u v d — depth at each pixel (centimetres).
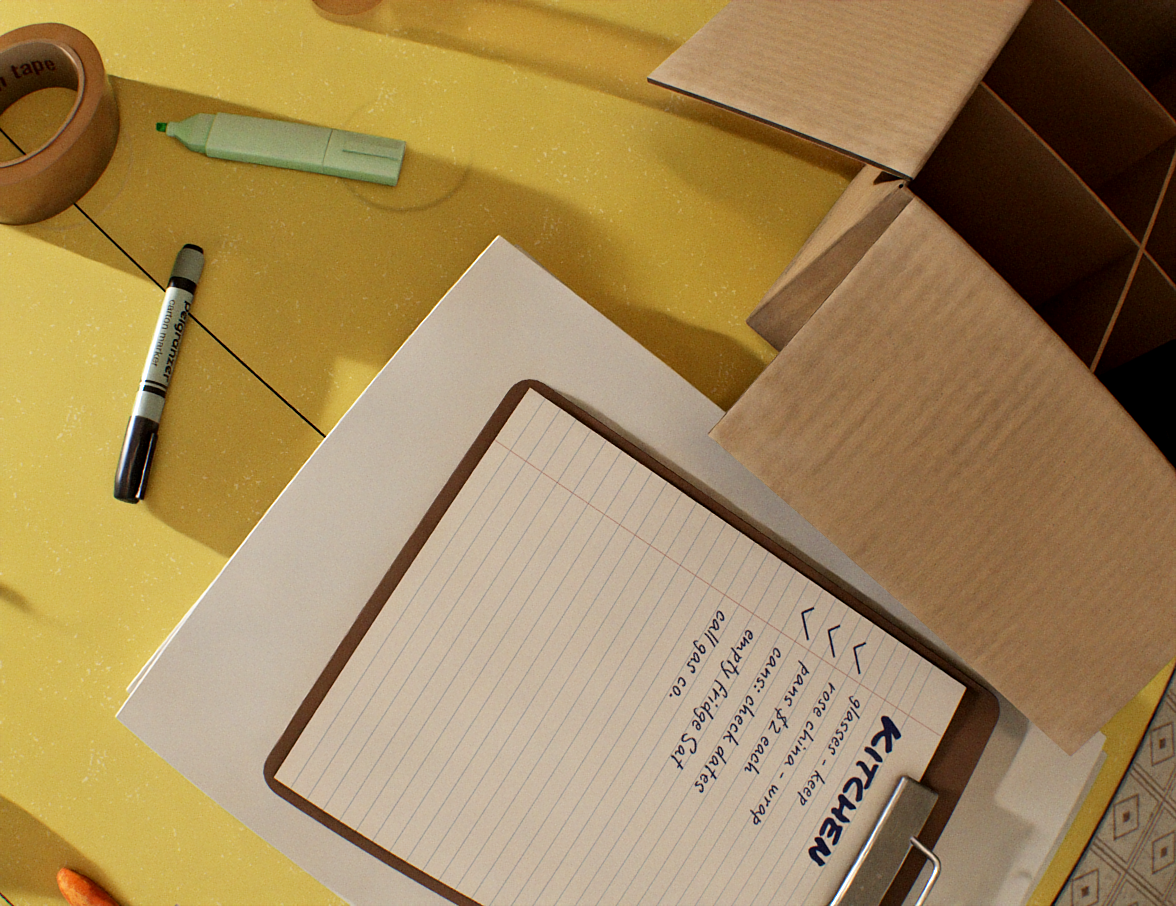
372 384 44.3
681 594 45.0
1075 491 36.9
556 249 50.0
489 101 51.0
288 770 39.3
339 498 42.8
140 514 42.4
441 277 48.3
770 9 41.7
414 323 47.5
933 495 38.1
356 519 42.8
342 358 46.3
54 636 40.2
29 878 37.0
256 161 46.7
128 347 43.9
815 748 44.9
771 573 46.2
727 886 42.5
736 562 45.9
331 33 49.9
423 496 43.7
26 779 38.2
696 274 51.5
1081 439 36.3
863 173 51.0
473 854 40.3
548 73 52.2
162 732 38.7
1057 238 46.2
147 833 39.2
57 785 38.6
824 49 39.5
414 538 42.9
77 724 39.5
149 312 44.5
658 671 44.0
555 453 45.0
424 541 43.0
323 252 47.2
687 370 50.2
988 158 45.4
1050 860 47.3
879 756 45.5
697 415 47.5
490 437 44.7
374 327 47.0
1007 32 38.4
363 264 47.5
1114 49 56.0
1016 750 47.9
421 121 49.9
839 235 40.8
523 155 50.7
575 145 51.6
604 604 44.1
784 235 53.3
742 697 44.6
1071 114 51.2
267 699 40.2
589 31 53.5
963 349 36.4
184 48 47.7
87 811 38.7
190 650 39.8
